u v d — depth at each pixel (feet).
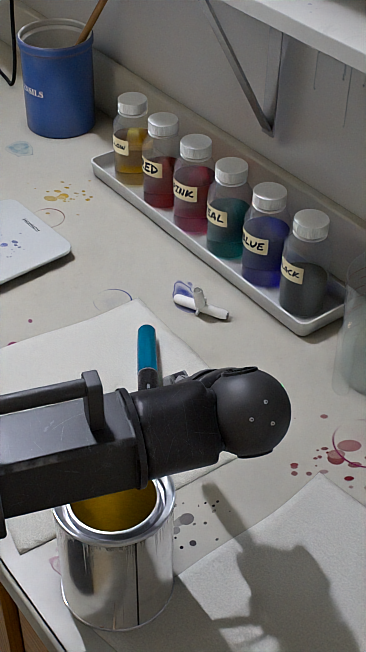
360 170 3.915
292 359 3.799
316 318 3.857
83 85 5.000
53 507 2.402
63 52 4.805
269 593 2.957
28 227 4.385
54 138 5.134
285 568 3.029
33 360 3.766
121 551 2.590
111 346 3.839
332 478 3.324
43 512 3.186
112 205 4.644
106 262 4.283
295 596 2.950
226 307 4.047
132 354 3.804
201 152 4.190
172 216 4.554
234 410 2.441
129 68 5.091
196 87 4.647
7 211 4.485
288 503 3.230
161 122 4.355
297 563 3.044
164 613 2.896
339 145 3.961
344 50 2.801
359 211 4.019
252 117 4.373
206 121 4.642
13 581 2.984
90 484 2.388
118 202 4.666
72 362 3.762
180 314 4.006
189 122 4.694
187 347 3.840
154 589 2.786
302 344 3.870
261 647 2.814
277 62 3.962
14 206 4.519
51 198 4.677
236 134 4.527
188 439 2.394
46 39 5.130
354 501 3.241
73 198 4.687
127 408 2.416
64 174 4.860
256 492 3.270
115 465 2.371
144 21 4.795
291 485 3.297
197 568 3.023
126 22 4.937
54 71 4.873
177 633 2.844
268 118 4.158
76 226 4.500
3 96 5.516
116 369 3.735
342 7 3.002
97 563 2.628
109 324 3.943
